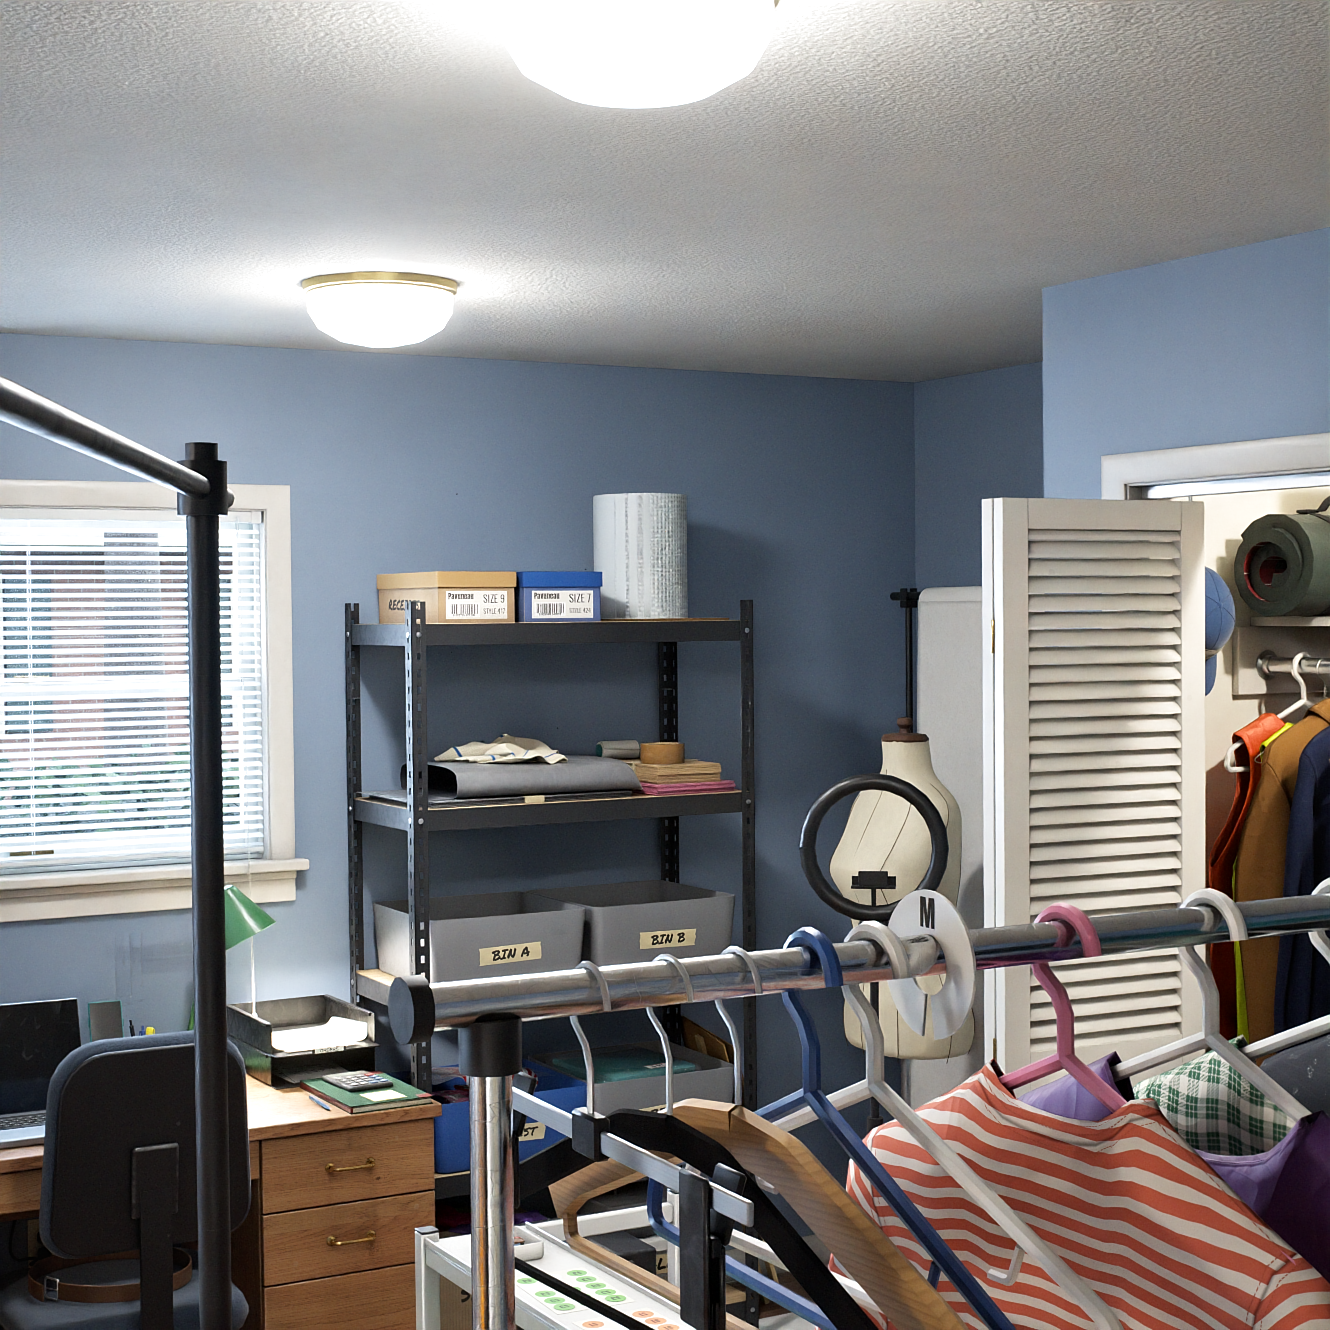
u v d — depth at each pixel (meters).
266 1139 4.396
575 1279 2.581
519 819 4.926
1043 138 2.905
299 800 5.112
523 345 5.081
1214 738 4.335
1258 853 4.051
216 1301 1.419
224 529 5.089
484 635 4.874
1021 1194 1.346
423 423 5.251
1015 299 4.404
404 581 4.986
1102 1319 1.093
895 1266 1.081
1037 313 4.613
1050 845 3.845
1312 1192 1.293
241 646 5.059
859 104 2.703
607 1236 4.769
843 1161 5.904
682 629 5.129
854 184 3.209
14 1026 4.468
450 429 5.287
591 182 3.176
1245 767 4.210
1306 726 4.088
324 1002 5.118
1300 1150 1.305
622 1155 1.132
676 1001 1.187
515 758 5.013
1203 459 3.845
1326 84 2.613
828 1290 1.067
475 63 2.485
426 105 2.686
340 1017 5.041
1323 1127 1.300
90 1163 3.956
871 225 3.550
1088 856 3.862
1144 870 3.916
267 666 5.067
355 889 5.186
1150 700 3.935
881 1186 1.166
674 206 3.370
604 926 5.044
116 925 4.900
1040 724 3.826
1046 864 3.840
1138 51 2.455
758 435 5.726
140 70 2.497
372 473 5.188
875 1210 1.482
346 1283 4.488
